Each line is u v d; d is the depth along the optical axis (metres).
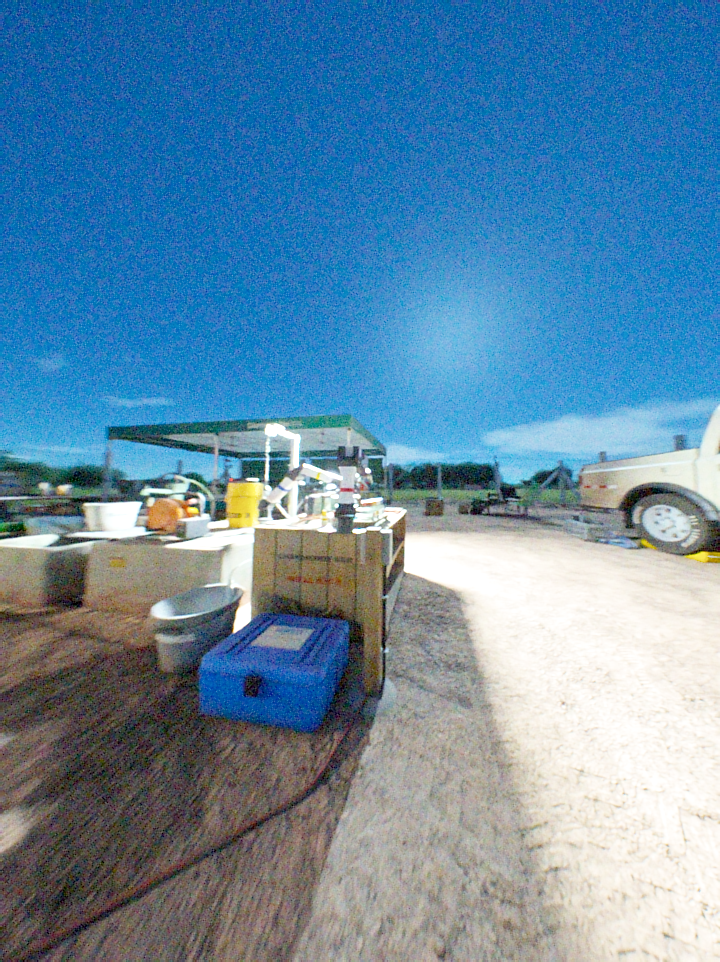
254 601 1.032
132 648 0.926
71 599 1.299
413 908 0.355
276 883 0.377
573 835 0.430
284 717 0.614
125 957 0.317
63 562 1.279
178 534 1.256
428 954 0.320
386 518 1.318
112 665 0.837
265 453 7.020
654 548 2.501
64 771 0.525
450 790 0.494
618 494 2.890
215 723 0.633
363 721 0.640
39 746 0.575
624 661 0.866
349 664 0.846
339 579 0.972
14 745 0.577
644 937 0.333
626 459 2.812
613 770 0.530
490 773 0.523
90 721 0.637
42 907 0.355
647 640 0.987
